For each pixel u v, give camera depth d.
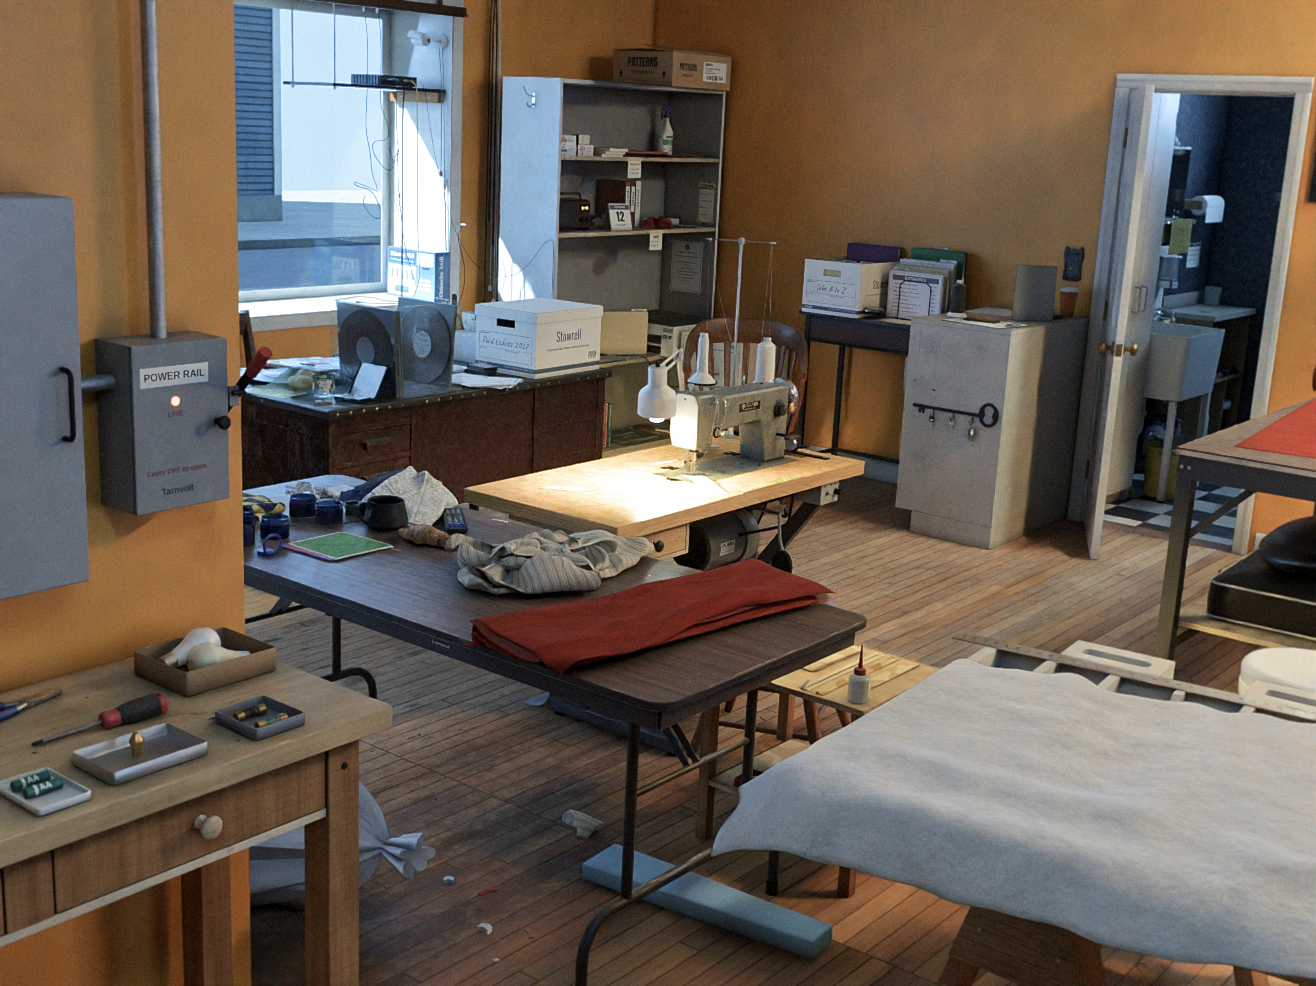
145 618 2.495
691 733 4.598
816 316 7.679
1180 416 8.835
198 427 2.391
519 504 4.150
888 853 2.559
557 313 6.145
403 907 3.516
